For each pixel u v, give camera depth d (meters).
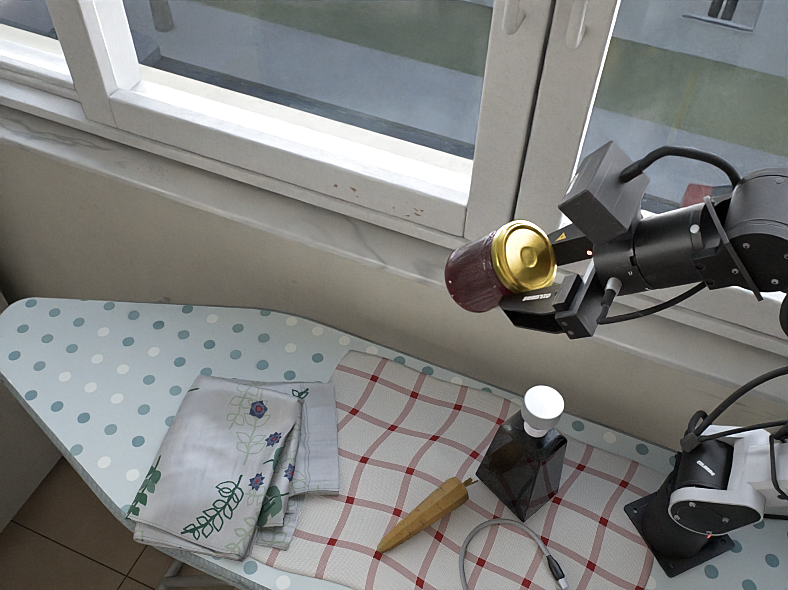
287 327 1.057
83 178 1.176
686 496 0.750
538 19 0.696
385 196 0.937
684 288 0.850
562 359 1.022
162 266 1.265
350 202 0.975
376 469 0.922
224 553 0.848
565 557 0.858
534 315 0.674
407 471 0.921
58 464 1.880
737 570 0.853
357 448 0.939
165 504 0.862
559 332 0.633
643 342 0.885
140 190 1.138
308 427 0.950
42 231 1.344
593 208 0.569
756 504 0.716
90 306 1.073
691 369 0.865
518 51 0.727
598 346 0.976
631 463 0.934
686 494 0.751
